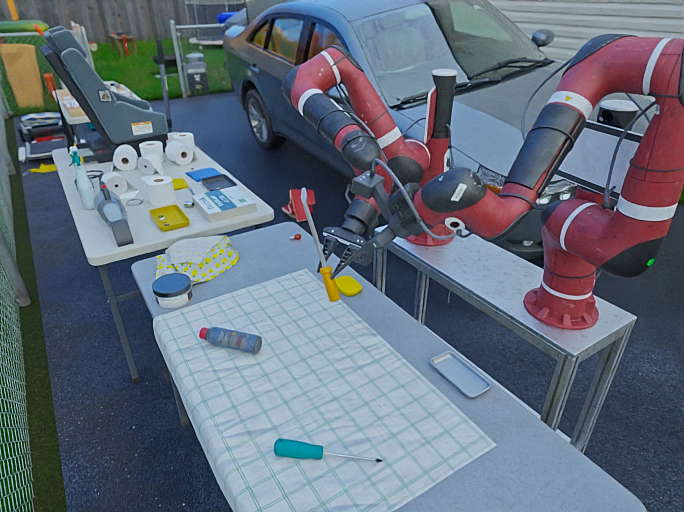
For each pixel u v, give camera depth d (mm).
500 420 1079
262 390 1161
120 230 1795
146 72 9359
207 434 1058
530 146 974
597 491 931
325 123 1267
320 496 923
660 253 3189
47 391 2166
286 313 1429
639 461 1828
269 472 968
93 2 12717
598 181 1200
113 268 3081
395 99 3180
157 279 1492
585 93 958
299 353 1275
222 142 5469
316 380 1189
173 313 1434
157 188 2086
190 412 1151
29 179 4477
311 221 1217
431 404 1119
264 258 1715
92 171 2507
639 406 2060
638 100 3182
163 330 1363
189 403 1149
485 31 6186
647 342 2418
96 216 2034
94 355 2366
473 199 899
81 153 2779
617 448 1878
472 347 2392
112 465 1829
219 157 5005
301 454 978
